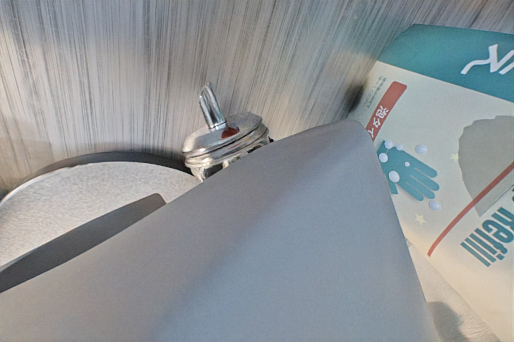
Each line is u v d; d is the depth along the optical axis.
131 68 0.141
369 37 0.173
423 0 0.168
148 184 0.178
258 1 0.139
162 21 0.131
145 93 0.151
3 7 0.110
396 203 0.169
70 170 0.153
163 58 0.142
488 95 0.120
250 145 0.131
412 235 0.166
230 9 0.137
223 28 0.142
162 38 0.136
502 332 0.124
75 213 0.175
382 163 0.173
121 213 0.083
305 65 0.172
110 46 0.131
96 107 0.148
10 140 0.145
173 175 0.180
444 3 0.175
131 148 0.171
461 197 0.130
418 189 0.151
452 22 0.186
